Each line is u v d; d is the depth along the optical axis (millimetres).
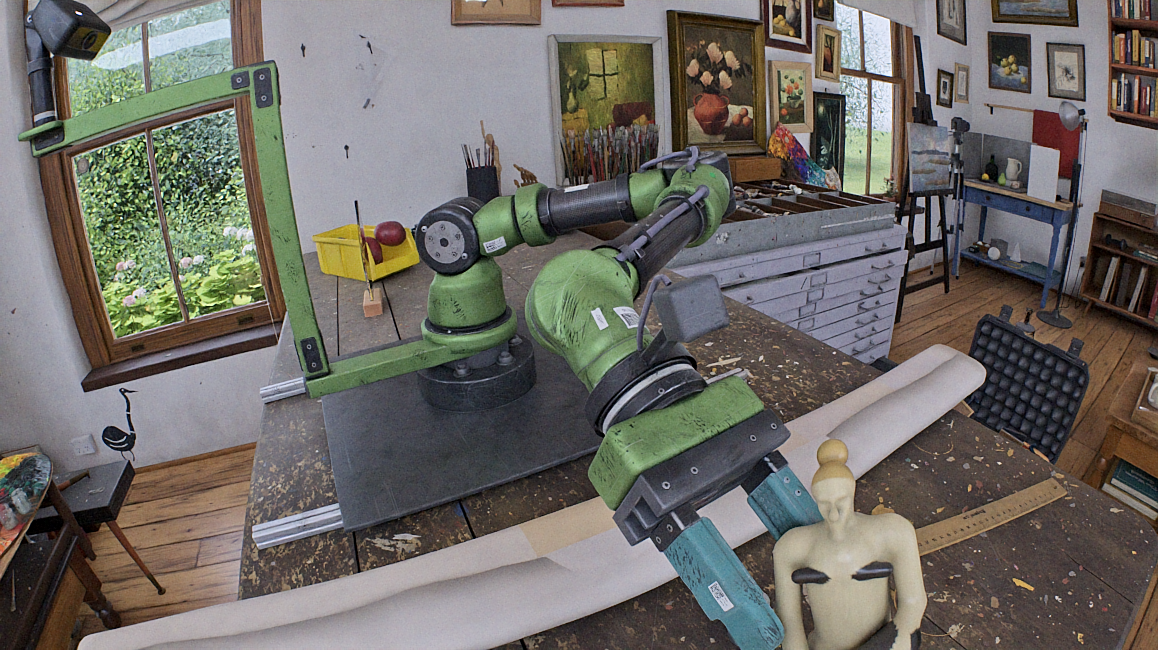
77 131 369
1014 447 529
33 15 275
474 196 1837
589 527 465
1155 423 873
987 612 332
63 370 1459
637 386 273
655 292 234
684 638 381
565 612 388
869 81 2944
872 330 1891
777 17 2300
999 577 362
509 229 633
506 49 1882
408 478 557
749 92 2364
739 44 2246
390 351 659
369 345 972
